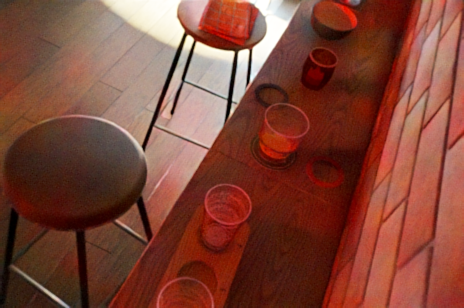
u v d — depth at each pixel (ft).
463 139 1.487
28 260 5.536
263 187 2.724
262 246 2.477
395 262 1.608
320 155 2.986
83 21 8.391
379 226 2.003
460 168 1.402
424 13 3.414
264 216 2.599
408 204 1.728
